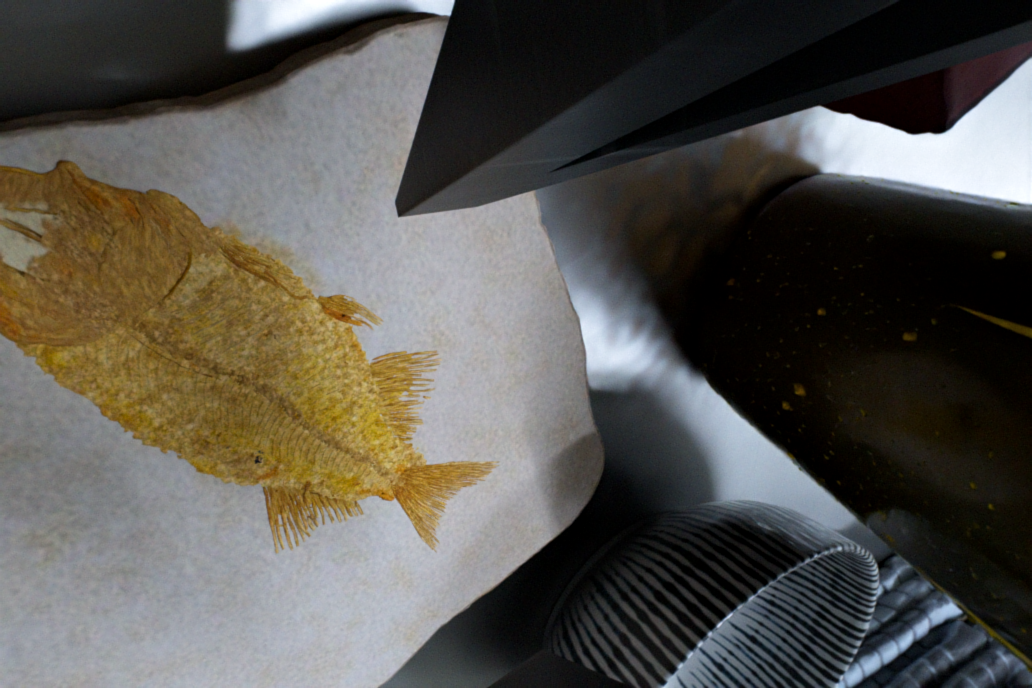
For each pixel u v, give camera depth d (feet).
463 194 0.210
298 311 0.345
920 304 0.428
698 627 0.506
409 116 0.333
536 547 0.541
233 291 0.323
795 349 0.483
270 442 0.369
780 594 0.751
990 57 0.318
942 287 0.425
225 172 0.299
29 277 0.277
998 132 0.721
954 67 0.305
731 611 0.508
